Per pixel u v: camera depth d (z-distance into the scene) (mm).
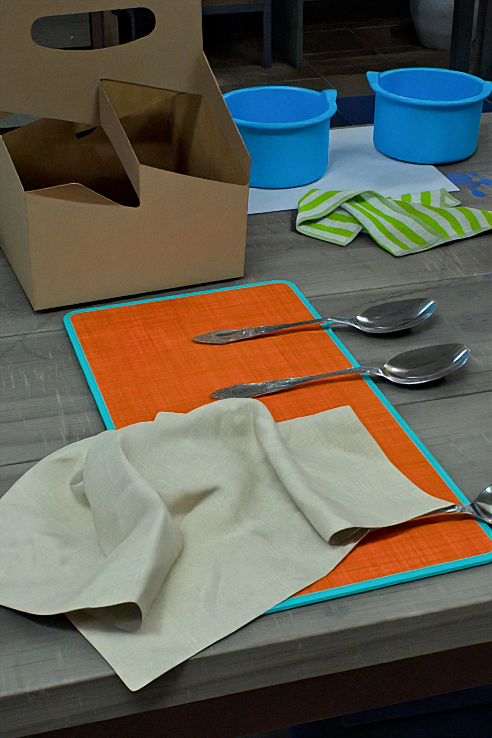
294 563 705
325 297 1017
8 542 719
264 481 770
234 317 978
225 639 661
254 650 658
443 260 1078
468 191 1218
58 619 675
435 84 1343
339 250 1098
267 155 1199
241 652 656
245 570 689
